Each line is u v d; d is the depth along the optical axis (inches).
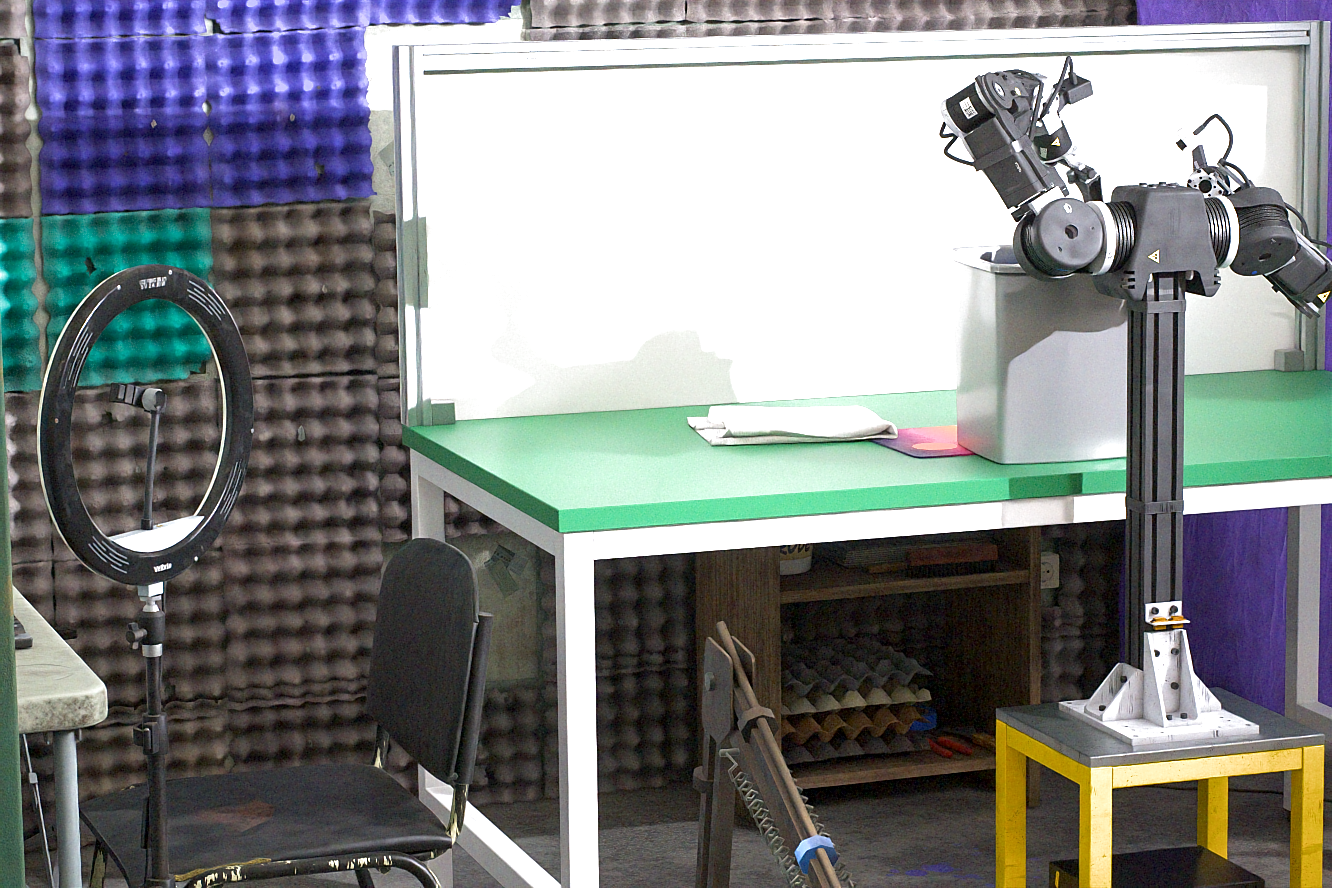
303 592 243.60
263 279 240.28
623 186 222.12
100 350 236.50
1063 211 187.83
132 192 235.92
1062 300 199.05
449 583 181.98
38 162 233.69
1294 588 240.50
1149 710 193.32
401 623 188.64
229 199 237.80
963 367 204.50
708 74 222.88
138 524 239.11
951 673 259.52
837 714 245.40
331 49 238.50
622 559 251.80
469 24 243.05
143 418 237.68
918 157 228.42
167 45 234.85
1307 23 234.48
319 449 242.90
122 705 240.72
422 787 222.07
